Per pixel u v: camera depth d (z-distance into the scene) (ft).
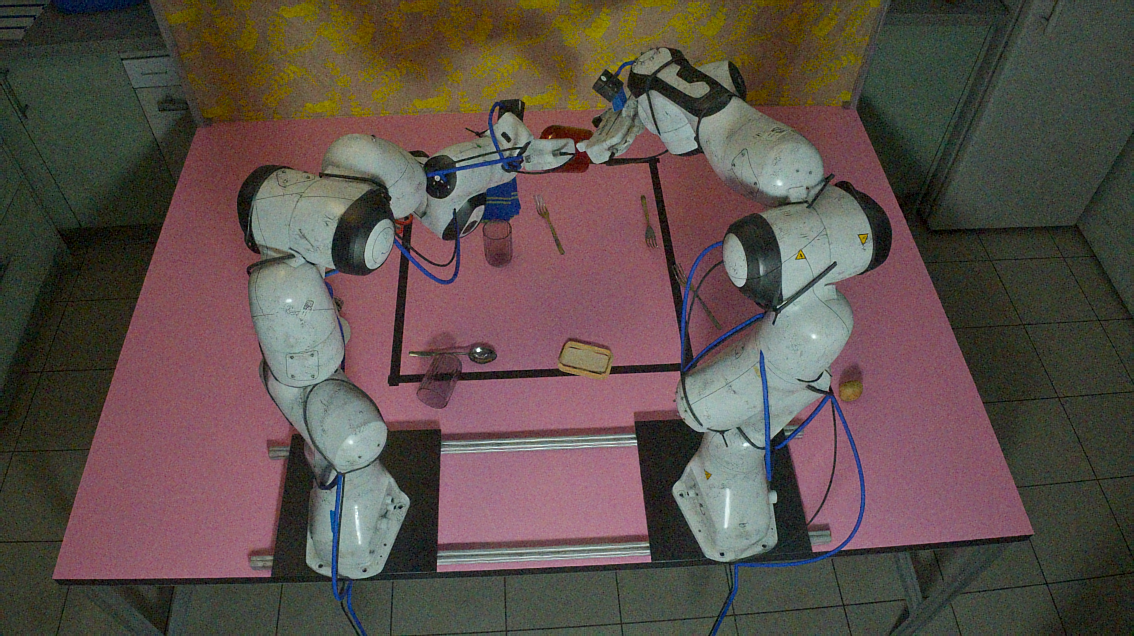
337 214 3.404
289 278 3.455
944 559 7.451
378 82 7.258
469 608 7.176
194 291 6.226
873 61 8.300
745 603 7.212
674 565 5.002
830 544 5.004
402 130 7.411
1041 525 7.649
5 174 8.154
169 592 7.208
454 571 4.898
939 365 5.845
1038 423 8.364
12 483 7.839
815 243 3.284
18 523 7.577
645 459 5.274
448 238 4.755
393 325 6.038
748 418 4.139
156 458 5.333
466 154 4.477
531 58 7.155
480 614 7.144
